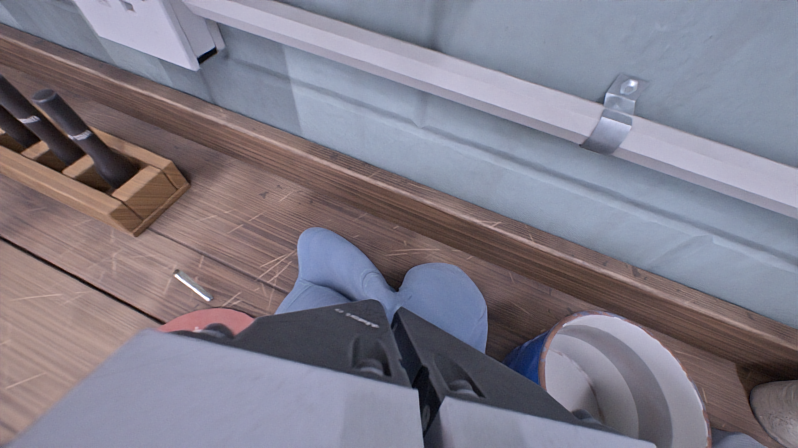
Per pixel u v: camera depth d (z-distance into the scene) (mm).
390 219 288
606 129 146
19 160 249
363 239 281
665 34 128
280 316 68
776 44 118
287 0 183
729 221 180
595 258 233
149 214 263
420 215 264
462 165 228
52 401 196
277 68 226
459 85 159
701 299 223
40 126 231
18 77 353
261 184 304
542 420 53
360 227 288
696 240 199
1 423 187
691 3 118
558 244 237
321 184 288
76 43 303
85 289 235
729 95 135
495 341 243
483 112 189
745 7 114
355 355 65
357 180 261
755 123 139
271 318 66
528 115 155
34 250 247
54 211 267
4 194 271
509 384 69
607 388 216
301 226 282
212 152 320
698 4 118
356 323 80
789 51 118
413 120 214
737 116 140
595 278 237
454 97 166
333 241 206
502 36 153
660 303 229
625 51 138
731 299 225
